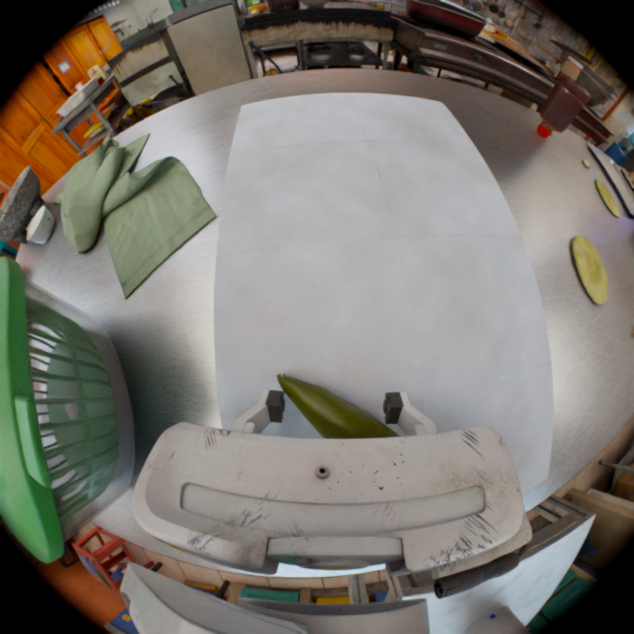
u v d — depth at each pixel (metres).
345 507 0.082
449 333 0.188
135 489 0.068
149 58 0.623
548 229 0.210
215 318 0.196
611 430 0.146
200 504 0.077
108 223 0.227
